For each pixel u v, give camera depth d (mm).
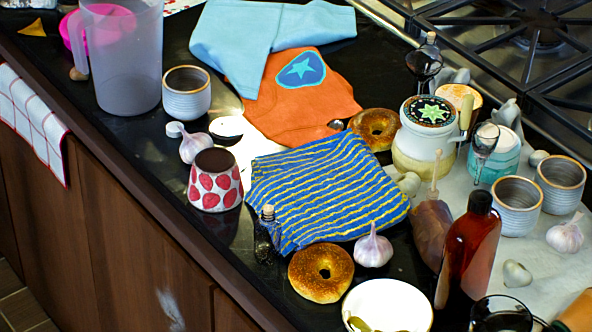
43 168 2057
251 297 1507
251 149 1715
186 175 1661
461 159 1715
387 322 1438
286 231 1532
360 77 1878
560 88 1874
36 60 1904
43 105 1910
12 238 2504
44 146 1955
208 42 1921
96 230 1938
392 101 1828
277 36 1943
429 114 1627
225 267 1550
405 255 1544
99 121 1760
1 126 2191
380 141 1710
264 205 1467
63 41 1936
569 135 1770
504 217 1542
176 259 1666
